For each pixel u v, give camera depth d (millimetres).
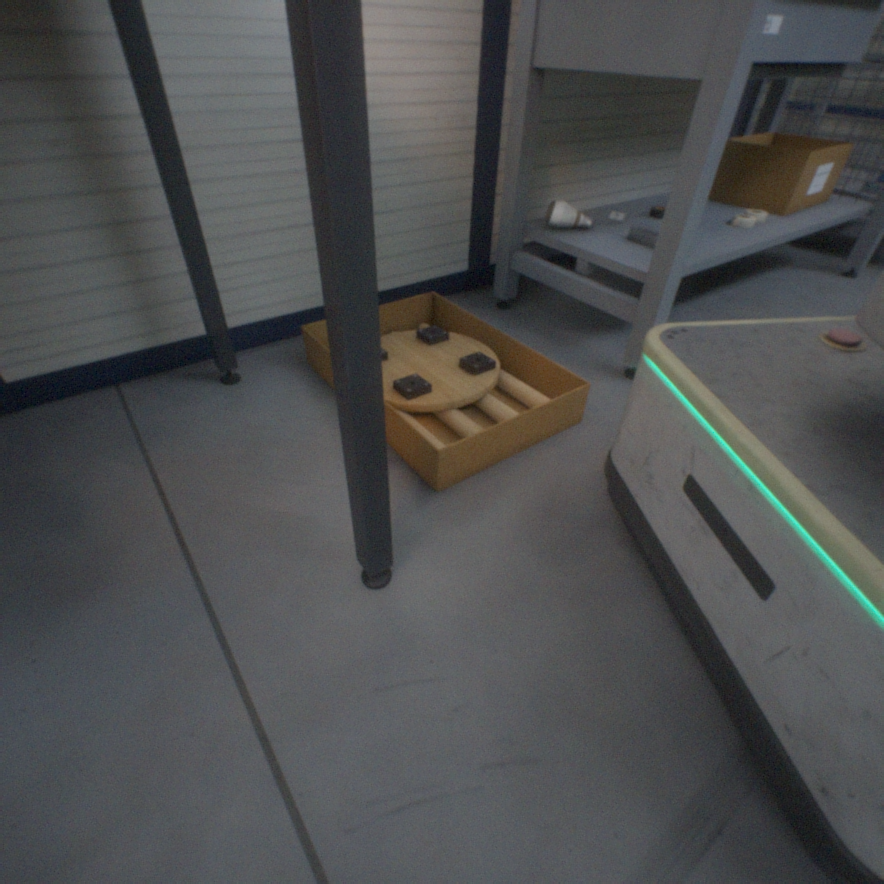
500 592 639
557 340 1180
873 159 2987
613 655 577
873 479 399
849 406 480
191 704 524
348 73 311
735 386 503
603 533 720
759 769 455
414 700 533
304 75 312
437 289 1335
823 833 376
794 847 443
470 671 559
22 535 691
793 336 594
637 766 489
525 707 530
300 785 470
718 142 778
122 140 798
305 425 901
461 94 1088
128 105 781
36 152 748
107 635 581
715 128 757
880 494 386
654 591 646
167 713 516
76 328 894
